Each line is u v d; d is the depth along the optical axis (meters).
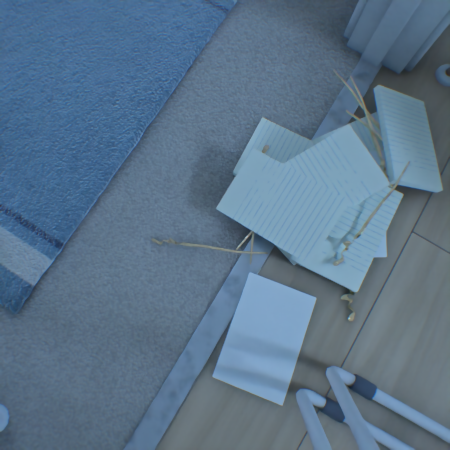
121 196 0.545
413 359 0.501
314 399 0.471
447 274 0.523
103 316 0.511
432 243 0.532
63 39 0.589
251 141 0.553
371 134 0.511
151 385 0.494
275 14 0.606
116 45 0.586
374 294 0.518
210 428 0.483
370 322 0.510
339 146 0.497
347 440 0.481
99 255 0.528
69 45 0.586
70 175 0.542
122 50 0.583
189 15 0.595
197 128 0.566
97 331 0.507
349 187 0.485
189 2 0.600
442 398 0.491
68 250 0.529
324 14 0.607
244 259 0.524
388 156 0.500
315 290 0.519
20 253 0.519
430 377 0.496
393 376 0.496
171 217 0.539
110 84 0.569
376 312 0.513
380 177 0.477
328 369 0.459
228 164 0.555
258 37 0.598
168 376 0.493
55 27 0.594
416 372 0.497
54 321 0.509
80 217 0.529
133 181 0.549
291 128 0.567
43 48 0.586
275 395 0.481
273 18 0.605
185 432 0.482
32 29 0.593
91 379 0.495
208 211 0.541
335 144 0.499
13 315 0.511
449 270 0.525
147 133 0.565
